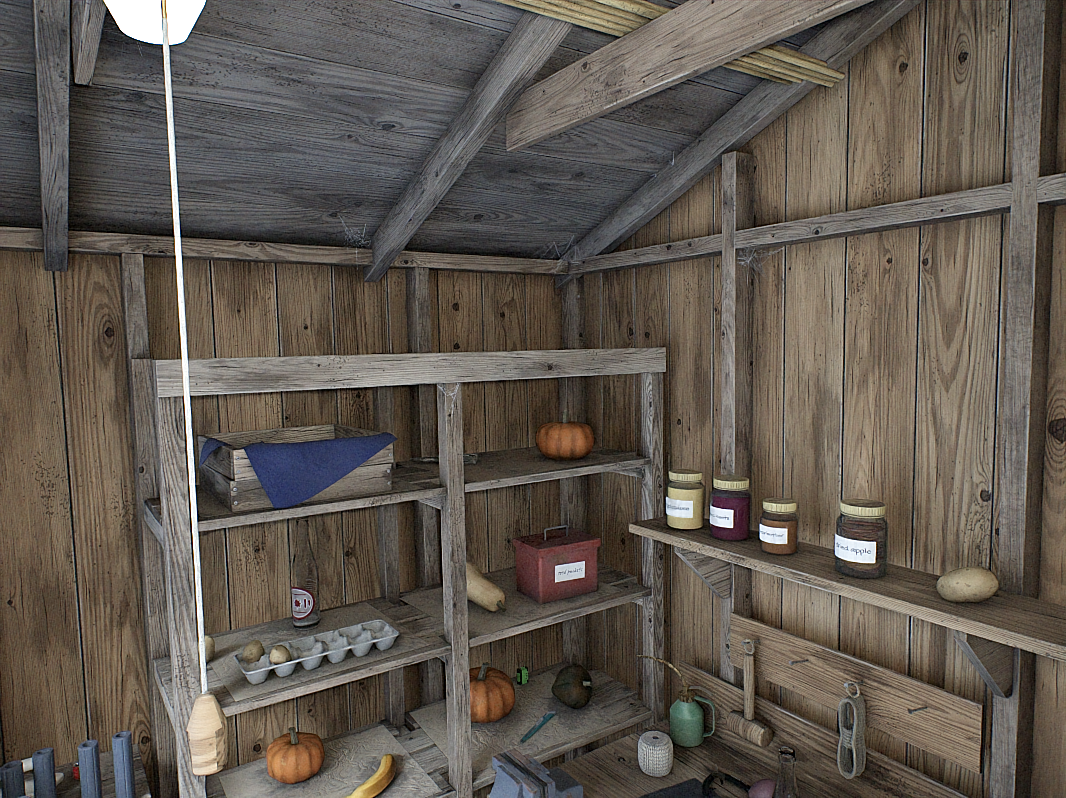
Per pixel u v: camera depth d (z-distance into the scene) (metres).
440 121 1.386
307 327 1.735
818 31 1.388
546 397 2.142
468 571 1.729
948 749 1.254
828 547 1.509
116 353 1.515
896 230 1.349
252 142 1.320
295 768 1.533
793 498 1.573
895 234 1.351
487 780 1.565
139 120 1.204
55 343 1.454
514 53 1.199
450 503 1.471
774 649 1.546
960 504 1.285
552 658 2.213
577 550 1.755
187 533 1.197
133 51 1.068
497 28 1.191
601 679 2.012
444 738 1.723
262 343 1.679
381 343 1.842
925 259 1.308
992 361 1.228
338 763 1.627
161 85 1.143
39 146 1.122
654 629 1.820
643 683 1.859
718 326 1.714
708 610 1.798
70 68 1.071
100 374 1.501
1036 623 1.039
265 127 1.290
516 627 1.584
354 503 1.358
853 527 1.259
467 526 2.017
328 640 1.487
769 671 1.561
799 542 1.479
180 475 1.186
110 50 1.057
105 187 1.346
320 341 1.754
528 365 1.544
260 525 1.701
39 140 1.101
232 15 1.048
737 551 1.424
